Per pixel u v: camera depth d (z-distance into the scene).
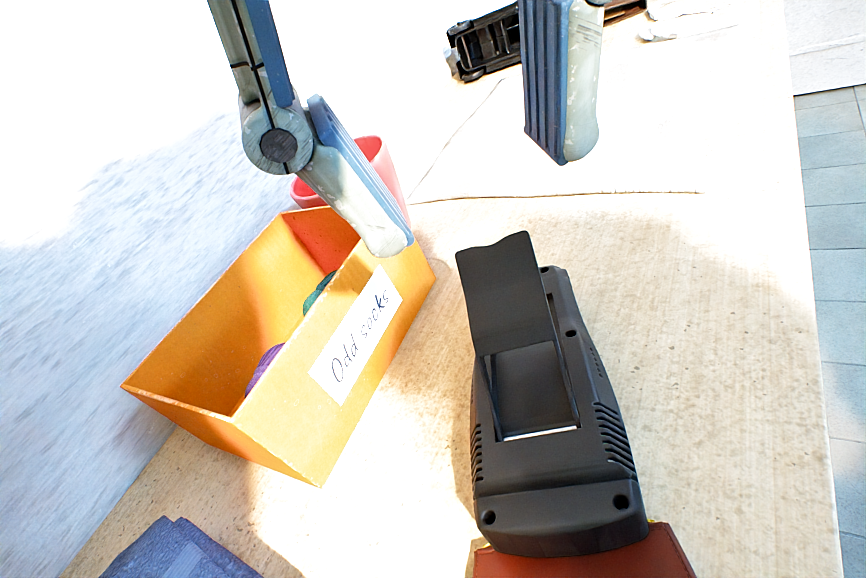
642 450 0.228
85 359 0.346
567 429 0.207
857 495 0.857
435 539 0.239
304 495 0.294
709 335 0.256
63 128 0.328
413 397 0.314
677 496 0.208
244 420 0.241
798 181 0.307
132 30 0.363
